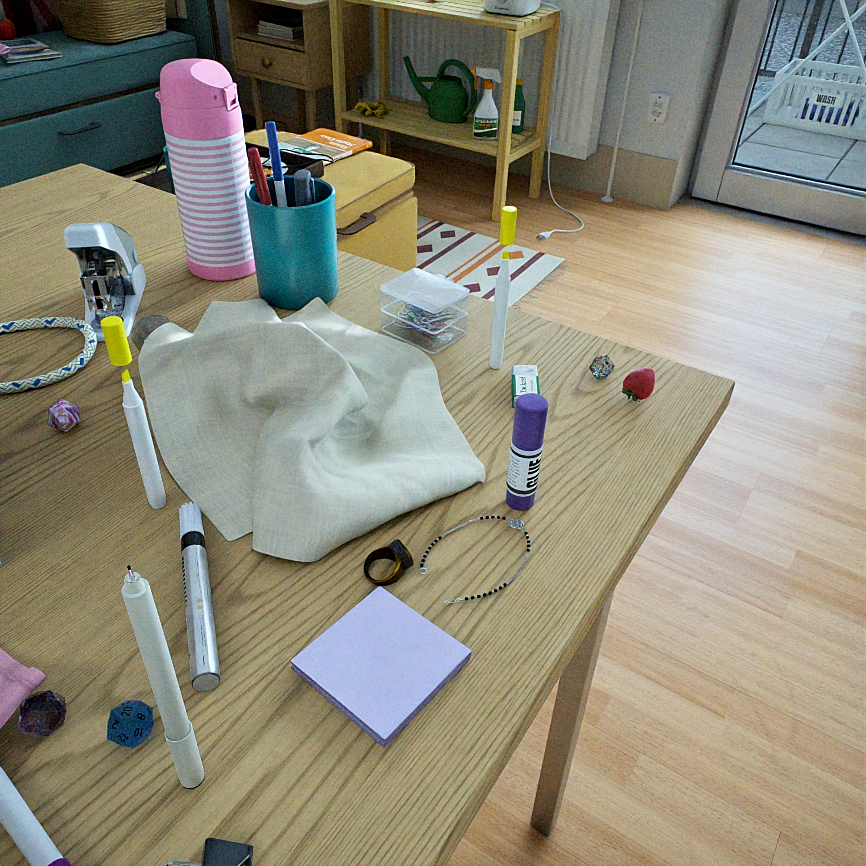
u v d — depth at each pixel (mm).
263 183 665
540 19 2485
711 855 1083
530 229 2720
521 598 473
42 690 415
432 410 613
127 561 487
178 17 2966
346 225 1791
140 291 745
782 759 1197
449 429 599
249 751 391
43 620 450
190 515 503
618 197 2965
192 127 687
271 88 3618
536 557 500
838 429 1860
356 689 411
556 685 1283
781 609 1425
